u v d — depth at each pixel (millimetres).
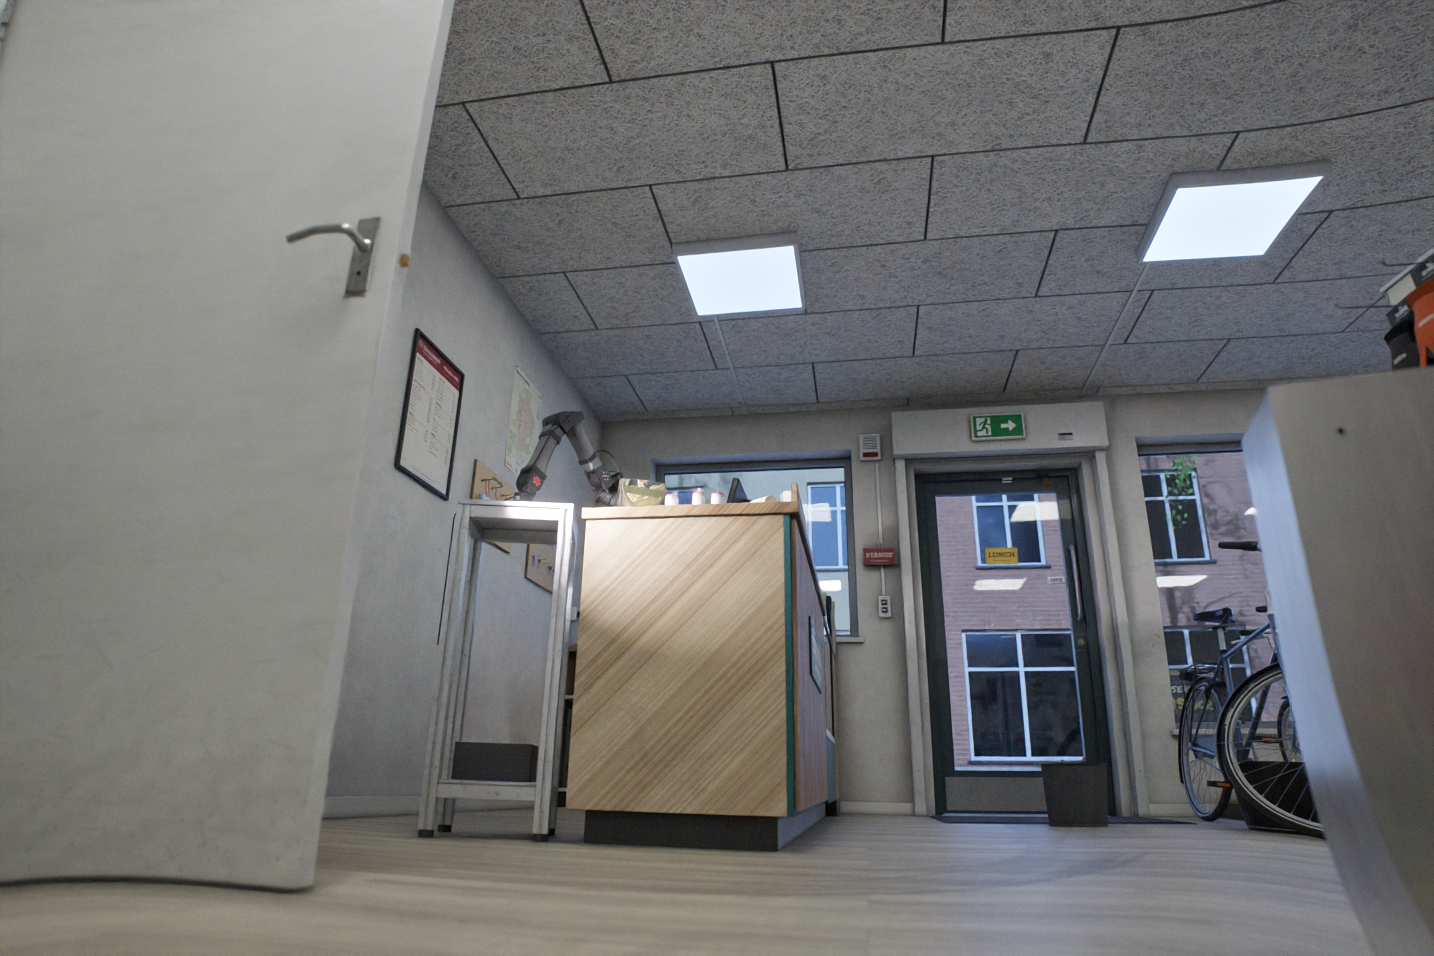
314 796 1186
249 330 1477
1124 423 5512
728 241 4079
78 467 1453
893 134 3406
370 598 3222
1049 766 3770
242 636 1277
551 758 2352
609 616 2471
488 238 4155
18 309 1616
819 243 4114
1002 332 4867
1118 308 4576
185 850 1179
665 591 2464
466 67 3137
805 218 3935
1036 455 5477
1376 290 4309
